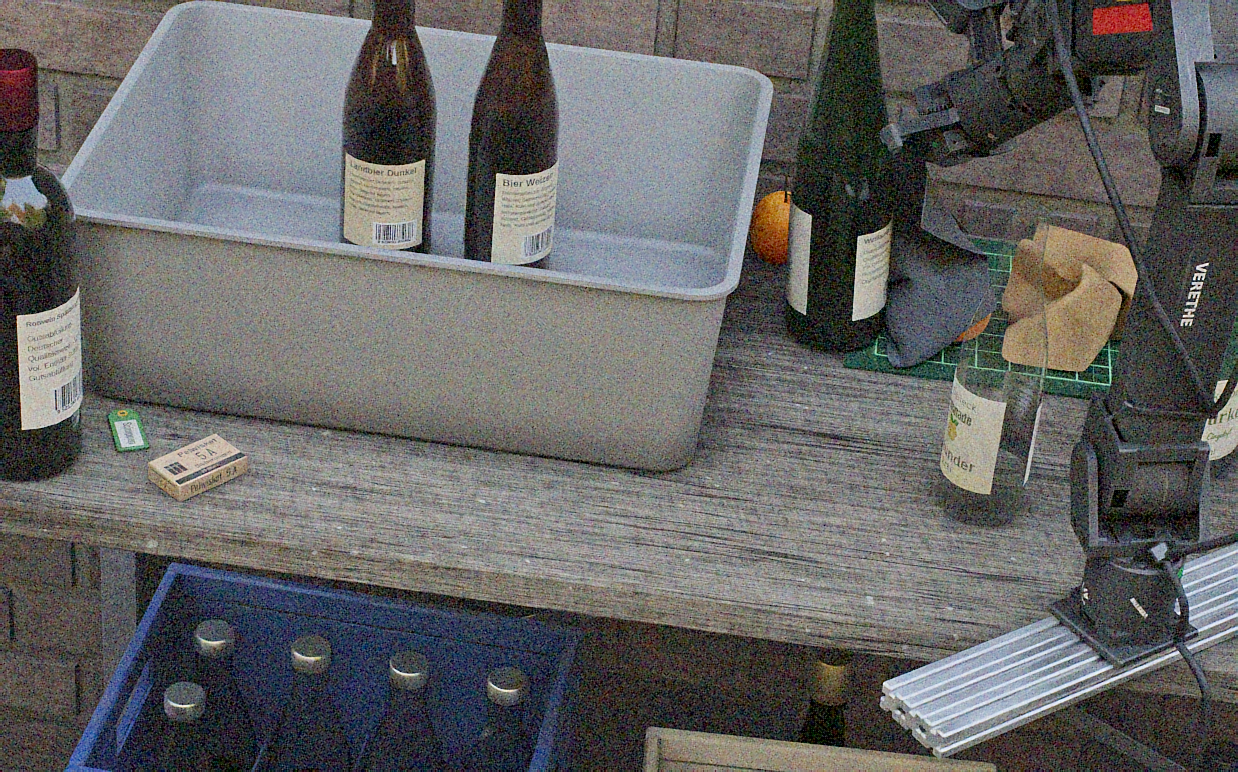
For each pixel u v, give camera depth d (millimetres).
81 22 2310
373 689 2451
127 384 1956
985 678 1745
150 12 2302
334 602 2407
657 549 1867
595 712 2628
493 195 2065
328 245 1859
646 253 2193
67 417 1866
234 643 2449
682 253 2197
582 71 2145
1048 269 2104
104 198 1981
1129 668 1782
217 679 2474
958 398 1880
